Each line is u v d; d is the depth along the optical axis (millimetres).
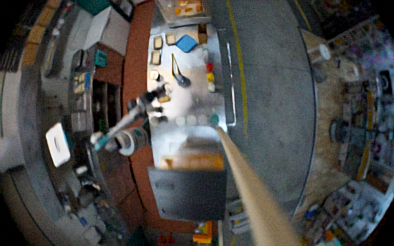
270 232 92
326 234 1942
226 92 1936
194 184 571
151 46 1056
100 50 1214
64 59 911
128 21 1804
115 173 1672
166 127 1137
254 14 1668
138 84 2049
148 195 2321
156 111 1066
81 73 1180
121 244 1182
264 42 1748
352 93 1215
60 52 776
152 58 1061
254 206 148
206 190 570
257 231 113
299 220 2101
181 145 1019
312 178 1942
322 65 1619
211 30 987
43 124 687
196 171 562
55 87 865
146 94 582
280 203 2081
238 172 271
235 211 2185
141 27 1902
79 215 958
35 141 362
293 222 2125
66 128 1047
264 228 101
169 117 1123
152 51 1027
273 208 132
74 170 1022
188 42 1021
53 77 784
